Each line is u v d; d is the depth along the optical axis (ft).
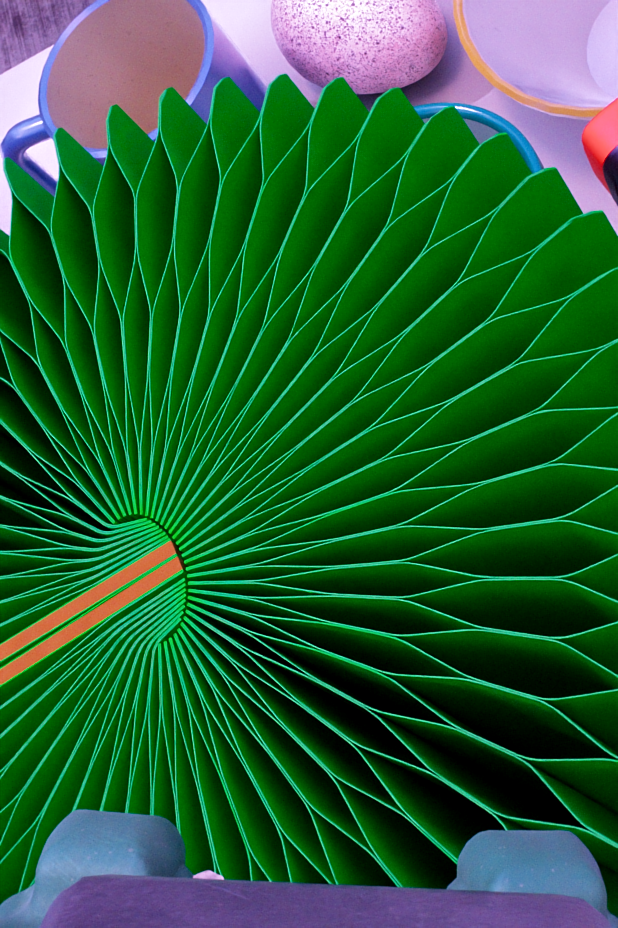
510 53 2.069
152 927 0.276
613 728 0.953
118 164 1.154
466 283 1.004
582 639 0.902
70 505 1.162
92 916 0.280
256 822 0.962
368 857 0.971
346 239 1.068
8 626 1.062
